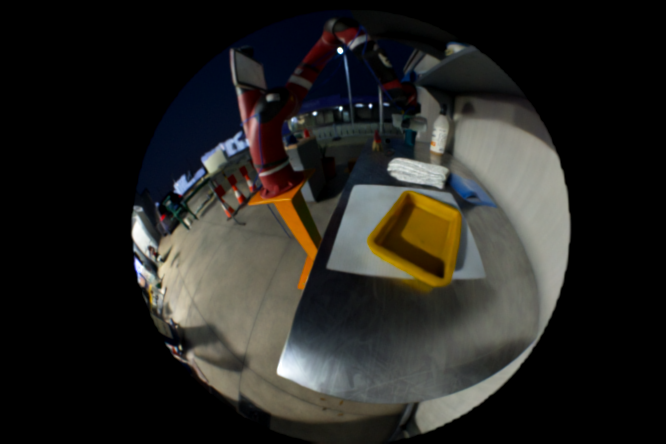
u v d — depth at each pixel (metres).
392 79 0.247
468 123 0.320
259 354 0.580
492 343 0.061
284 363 0.094
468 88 0.179
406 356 0.096
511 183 0.182
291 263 1.195
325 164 2.020
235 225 1.743
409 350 0.101
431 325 0.116
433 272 0.160
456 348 0.083
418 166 0.339
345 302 0.154
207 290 0.932
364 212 0.263
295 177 0.472
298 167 1.337
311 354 0.107
